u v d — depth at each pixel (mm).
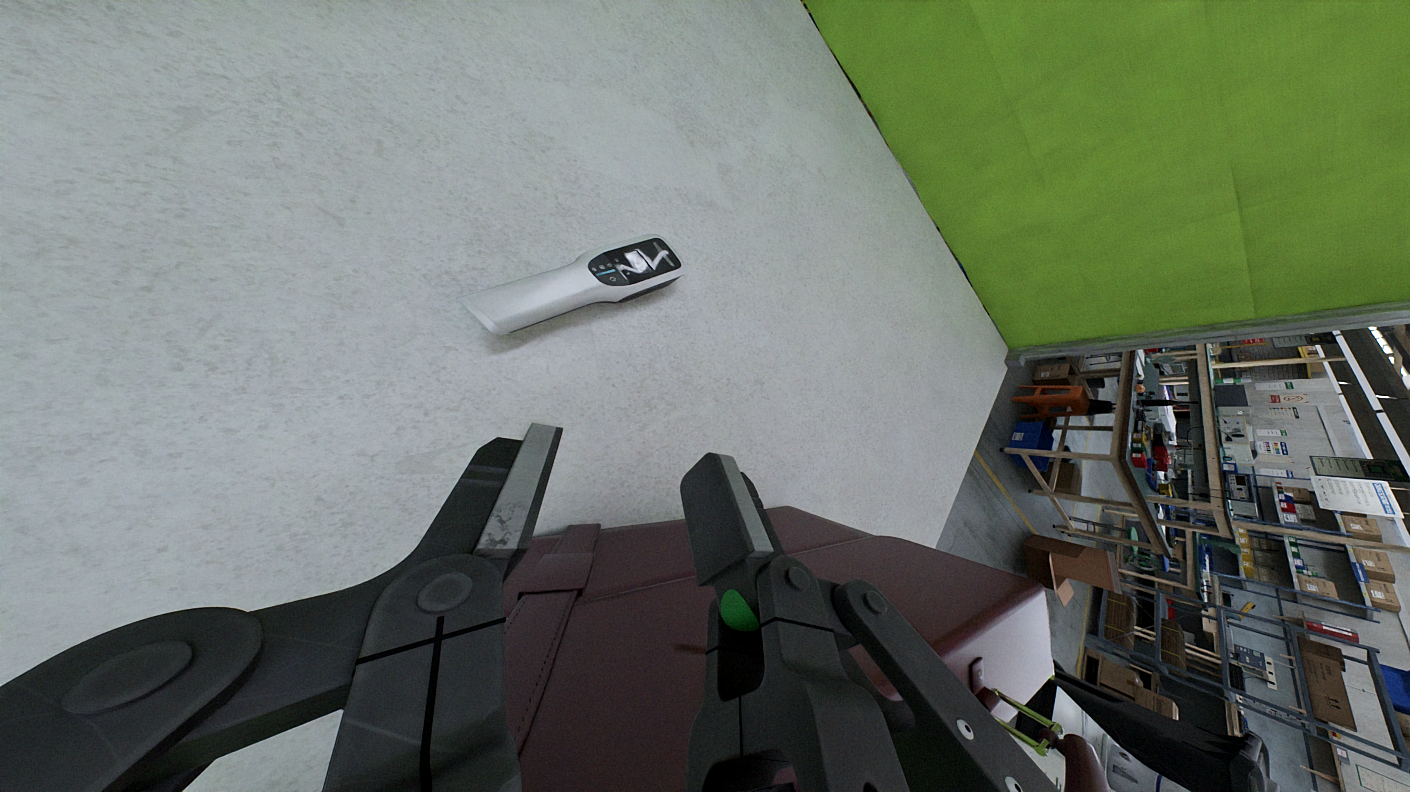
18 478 187
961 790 51
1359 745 3621
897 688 58
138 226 217
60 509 193
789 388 513
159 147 225
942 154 739
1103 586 2878
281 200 252
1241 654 4228
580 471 342
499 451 68
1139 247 697
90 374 202
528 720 116
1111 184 644
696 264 447
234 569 222
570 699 129
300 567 237
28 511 187
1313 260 595
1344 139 491
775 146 558
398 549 265
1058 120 614
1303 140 507
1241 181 568
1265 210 579
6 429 187
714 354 446
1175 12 476
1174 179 599
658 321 408
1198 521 5544
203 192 233
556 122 369
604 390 364
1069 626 3482
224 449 225
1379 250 551
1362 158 497
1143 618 5194
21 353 192
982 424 867
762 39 571
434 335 292
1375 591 4175
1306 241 580
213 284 231
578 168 376
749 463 457
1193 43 491
